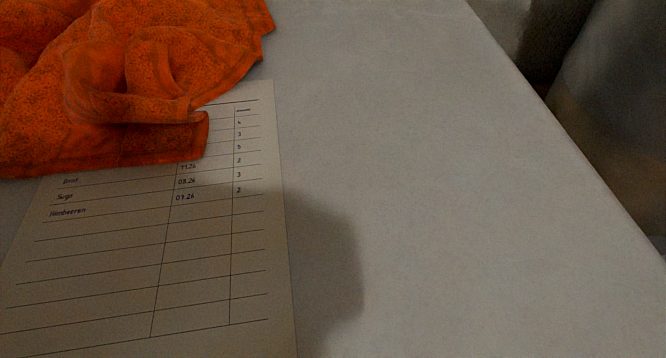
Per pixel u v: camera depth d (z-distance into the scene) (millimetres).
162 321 171
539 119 257
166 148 239
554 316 169
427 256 190
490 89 281
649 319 167
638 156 418
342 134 251
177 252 194
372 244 195
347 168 231
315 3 381
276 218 207
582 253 190
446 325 167
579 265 185
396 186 221
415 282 181
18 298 179
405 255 191
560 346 161
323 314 172
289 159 237
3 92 256
